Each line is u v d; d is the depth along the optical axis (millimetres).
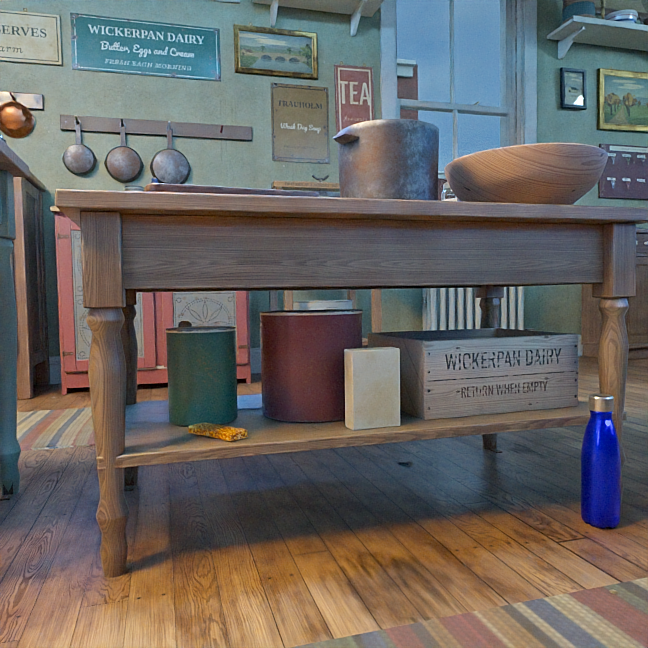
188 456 954
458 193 1232
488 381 1190
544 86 3903
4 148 1162
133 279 932
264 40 3366
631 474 1410
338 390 1148
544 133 3919
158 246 941
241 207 926
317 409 1136
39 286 2973
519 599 843
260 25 3366
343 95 3502
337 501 1260
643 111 4121
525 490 1309
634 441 1720
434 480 1391
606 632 750
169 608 836
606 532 1073
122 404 927
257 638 758
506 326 3656
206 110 3304
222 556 1001
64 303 2733
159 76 3222
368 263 1041
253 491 1335
